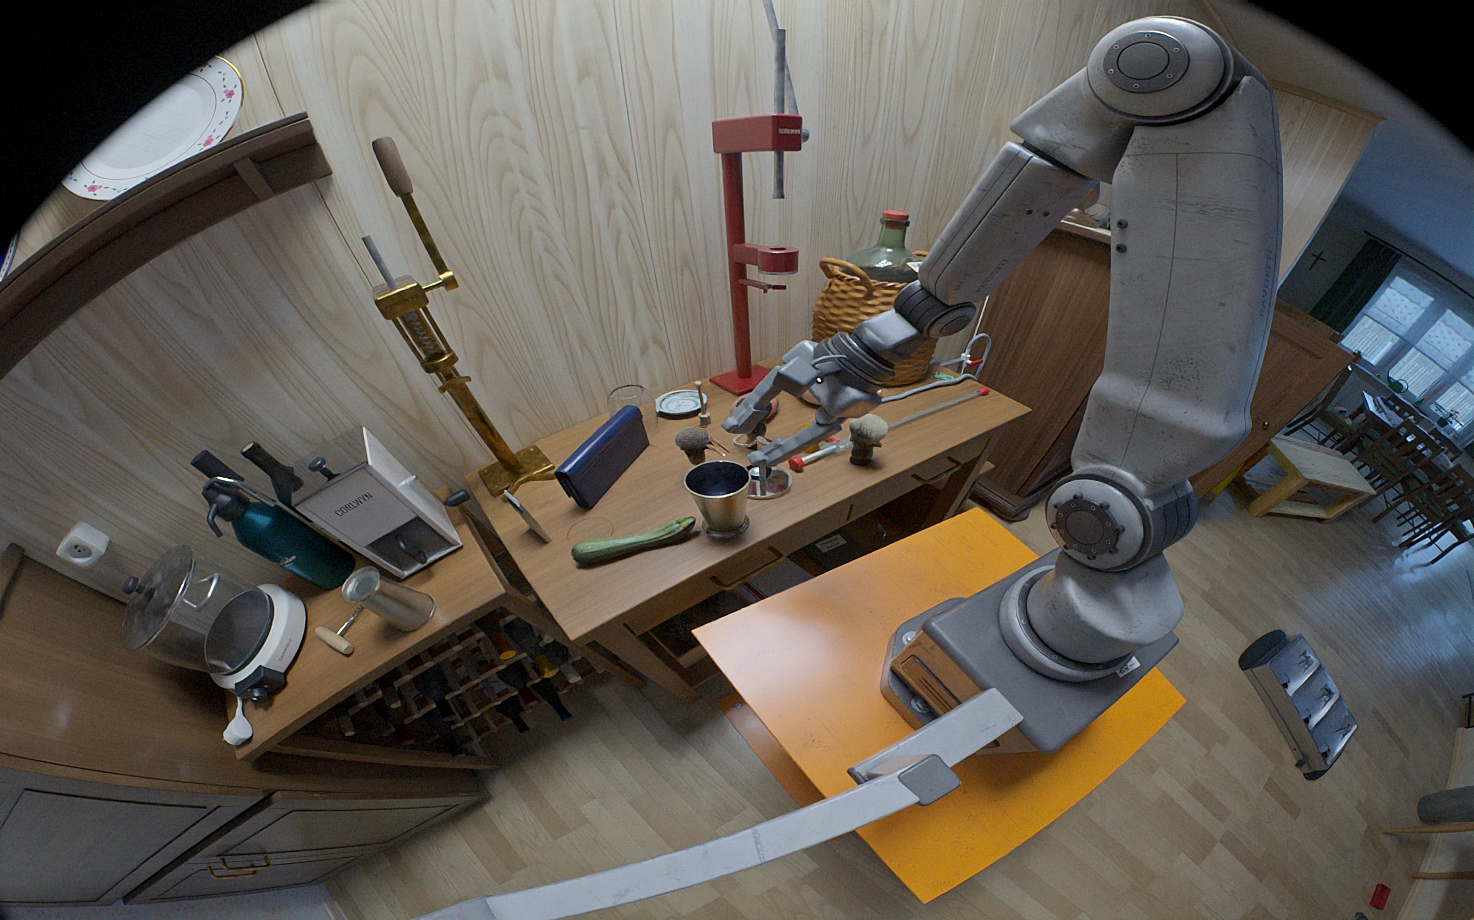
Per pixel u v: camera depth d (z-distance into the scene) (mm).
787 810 1142
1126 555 222
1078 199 142
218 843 374
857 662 549
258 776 433
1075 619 269
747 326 714
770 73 279
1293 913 737
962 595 602
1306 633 1424
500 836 1051
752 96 317
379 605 466
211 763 359
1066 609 274
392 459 508
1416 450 1402
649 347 722
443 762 917
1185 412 156
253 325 272
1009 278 955
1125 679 318
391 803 721
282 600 495
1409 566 1696
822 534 814
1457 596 1550
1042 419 1276
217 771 360
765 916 960
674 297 648
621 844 1069
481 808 1095
